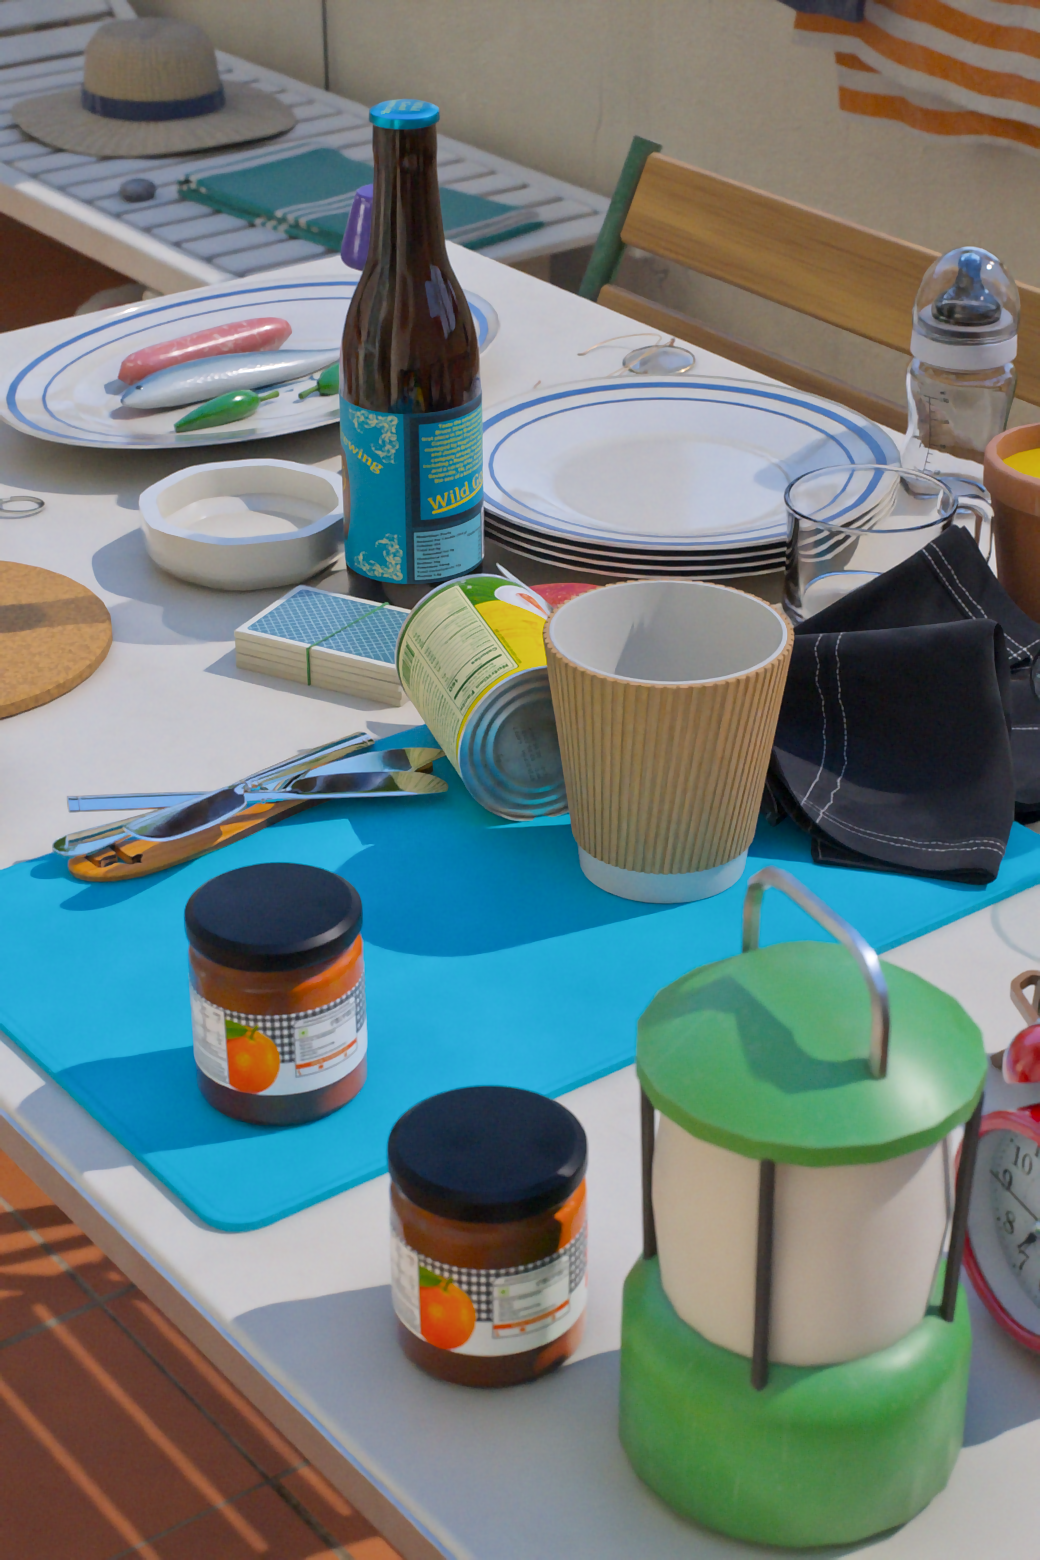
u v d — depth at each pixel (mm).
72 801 1205
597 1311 952
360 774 1253
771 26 3284
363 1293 960
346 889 1034
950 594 1355
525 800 1237
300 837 1228
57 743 1315
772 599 1452
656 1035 820
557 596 1400
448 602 1273
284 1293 961
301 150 3621
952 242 3147
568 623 1178
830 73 3226
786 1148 781
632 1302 866
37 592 1439
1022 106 2825
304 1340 939
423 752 1272
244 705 1348
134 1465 1949
